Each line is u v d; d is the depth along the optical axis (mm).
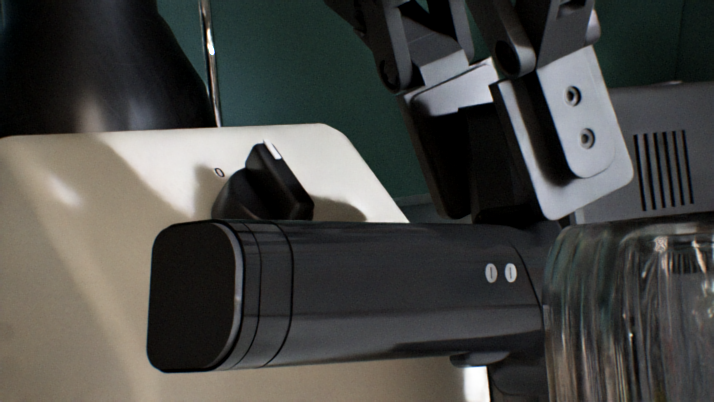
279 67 927
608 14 1081
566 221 468
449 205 501
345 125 950
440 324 429
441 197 502
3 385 592
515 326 451
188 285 392
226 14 909
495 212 482
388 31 494
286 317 390
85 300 549
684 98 511
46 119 633
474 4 451
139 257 565
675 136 506
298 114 932
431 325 427
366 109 960
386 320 414
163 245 400
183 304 392
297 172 639
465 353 448
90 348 547
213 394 543
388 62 506
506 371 482
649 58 1100
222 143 632
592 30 454
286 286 391
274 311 387
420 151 501
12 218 581
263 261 387
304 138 657
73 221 565
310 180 639
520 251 455
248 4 918
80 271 553
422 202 755
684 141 510
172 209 591
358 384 581
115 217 575
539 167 457
